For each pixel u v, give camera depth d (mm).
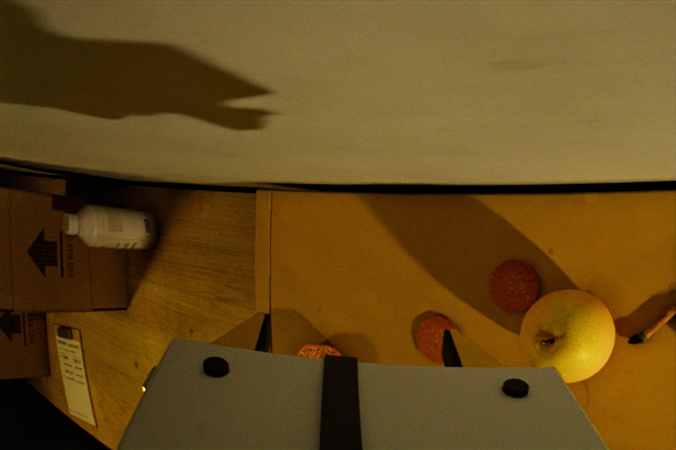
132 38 114
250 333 158
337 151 319
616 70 146
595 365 432
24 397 1075
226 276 757
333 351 549
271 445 81
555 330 432
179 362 97
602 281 502
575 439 101
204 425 80
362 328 565
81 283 730
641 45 125
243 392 95
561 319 433
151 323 799
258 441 81
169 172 570
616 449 464
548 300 459
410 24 113
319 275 593
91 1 90
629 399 472
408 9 105
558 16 109
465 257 546
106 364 831
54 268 679
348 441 85
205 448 74
